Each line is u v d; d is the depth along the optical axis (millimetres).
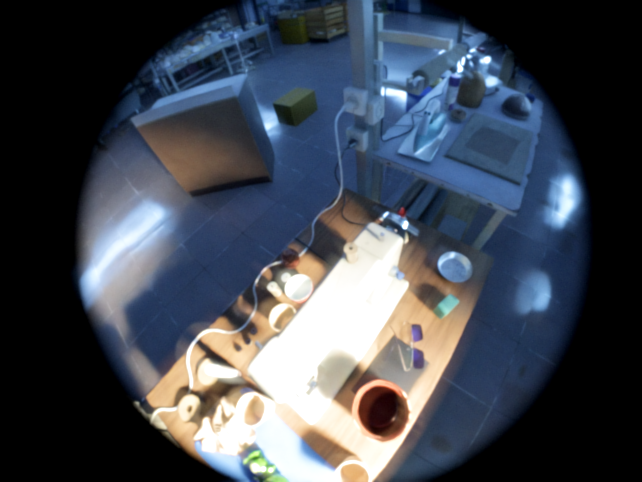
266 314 736
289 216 1976
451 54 781
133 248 1988
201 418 572
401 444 1034
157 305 1626
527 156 877
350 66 3868
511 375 1132
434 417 1084
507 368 1157
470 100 1115
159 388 624
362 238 514
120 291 1731
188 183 2110
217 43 3872
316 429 544
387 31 614
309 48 4898
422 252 799
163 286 1717
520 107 1011
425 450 999
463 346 1264
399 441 508
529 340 1217
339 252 836
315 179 2207
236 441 518
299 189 2153
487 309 1361
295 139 2643
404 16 6662
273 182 2252
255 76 4161
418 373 591
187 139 1741
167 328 1515
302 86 3543
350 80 3480
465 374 1180
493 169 850
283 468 490
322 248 854
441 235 829
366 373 608
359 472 470
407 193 1639
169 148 1775
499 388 1107
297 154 2470
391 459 997
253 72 4335
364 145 808
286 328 420
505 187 810
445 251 791
